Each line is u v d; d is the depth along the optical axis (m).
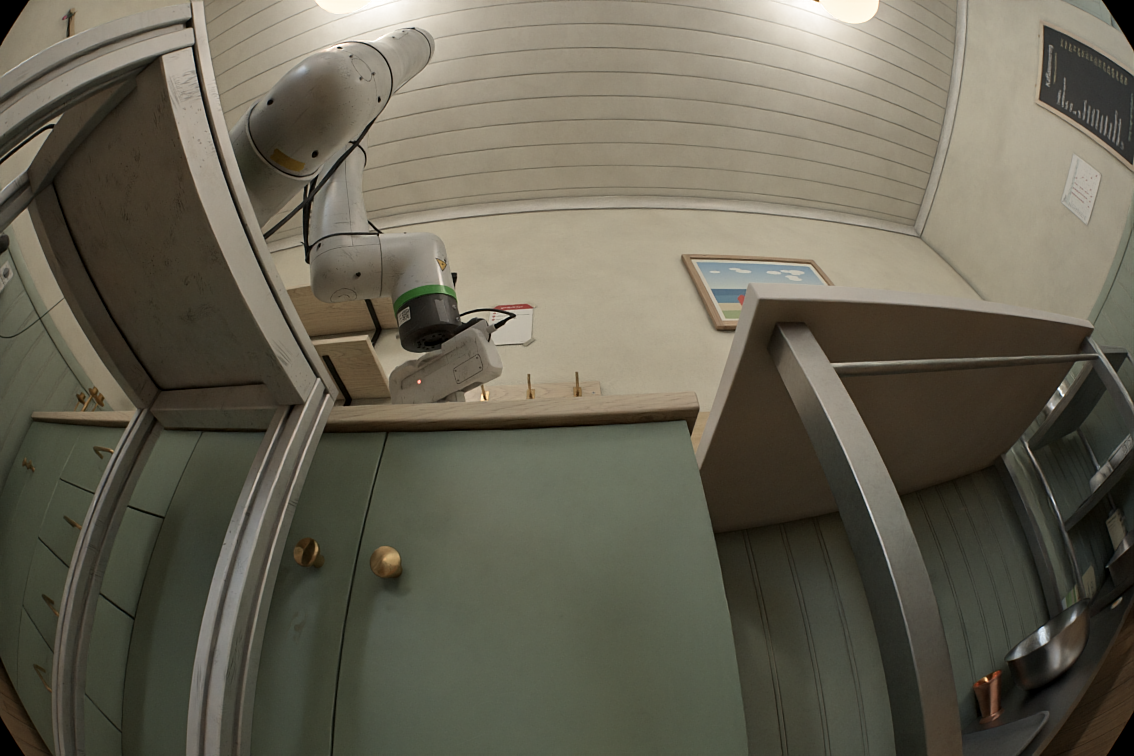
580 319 1.346
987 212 1.307
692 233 1.784
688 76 1.518
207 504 0.378
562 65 1.495
